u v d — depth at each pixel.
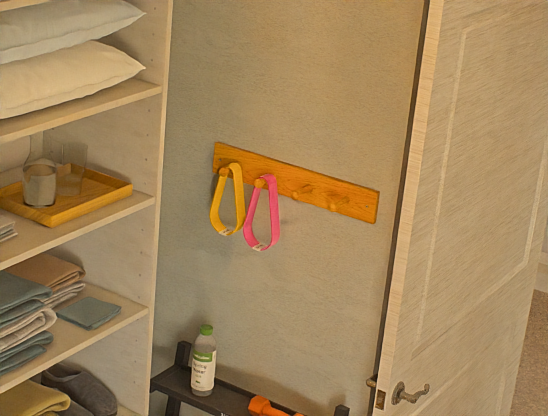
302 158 3.285
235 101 3.354
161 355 3.766
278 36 3.222
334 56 3.146
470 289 3.488
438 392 3.512
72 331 3.039
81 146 3.179
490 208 3.442
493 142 3.314
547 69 3.539
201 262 3.576
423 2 2.970
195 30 3.363
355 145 3.185
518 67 3.322
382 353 3.125
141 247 3.160
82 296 3.220
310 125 3.243
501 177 3.450
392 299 3.064
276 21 3.213
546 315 5.841
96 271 3.272
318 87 3.198
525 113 3.477
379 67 3.084
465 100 3.054
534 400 5.076
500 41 3.151
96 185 3.108
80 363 3.404
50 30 2.630
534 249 3.915
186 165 3.509
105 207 2.991
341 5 3.095
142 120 3.043
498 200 3.482
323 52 3.161
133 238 3.167
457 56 2.954
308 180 3.272
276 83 3.266
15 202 2.889
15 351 2.850
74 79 2.734
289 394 3.531
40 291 2.866
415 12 2.989
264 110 3.310
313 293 3.387
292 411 3.392
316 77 3.193
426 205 3.018
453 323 3.448
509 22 3.169
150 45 2.966
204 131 3.440
